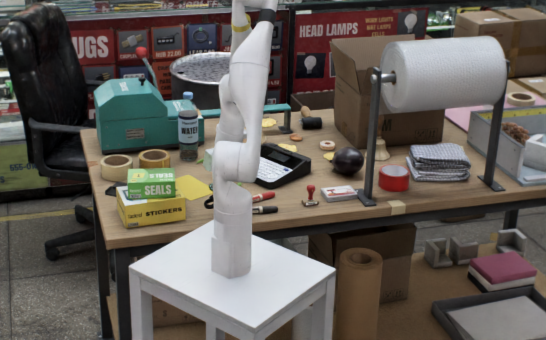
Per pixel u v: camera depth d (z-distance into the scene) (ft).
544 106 9.716
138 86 9.171
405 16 14.783
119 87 9.130
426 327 10.061
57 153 11.773
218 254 6.756
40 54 11.611
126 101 8.956
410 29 14.909
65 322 11.128
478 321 10.038
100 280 10.417
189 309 6.599
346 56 9.197
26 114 11.407
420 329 10.022
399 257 10.293
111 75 13.725
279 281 6.748
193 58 13.753
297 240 13.216
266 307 6.415
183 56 13.928
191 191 8.397
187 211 8.021
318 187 8.545
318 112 10.454
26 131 11.521
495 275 10.590
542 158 8.862
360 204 8.223
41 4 11.860
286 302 6.481
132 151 9.266
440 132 9.633
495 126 8.407
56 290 11.809
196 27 13.795
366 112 9.268
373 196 8.386
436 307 10.173
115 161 8.792
